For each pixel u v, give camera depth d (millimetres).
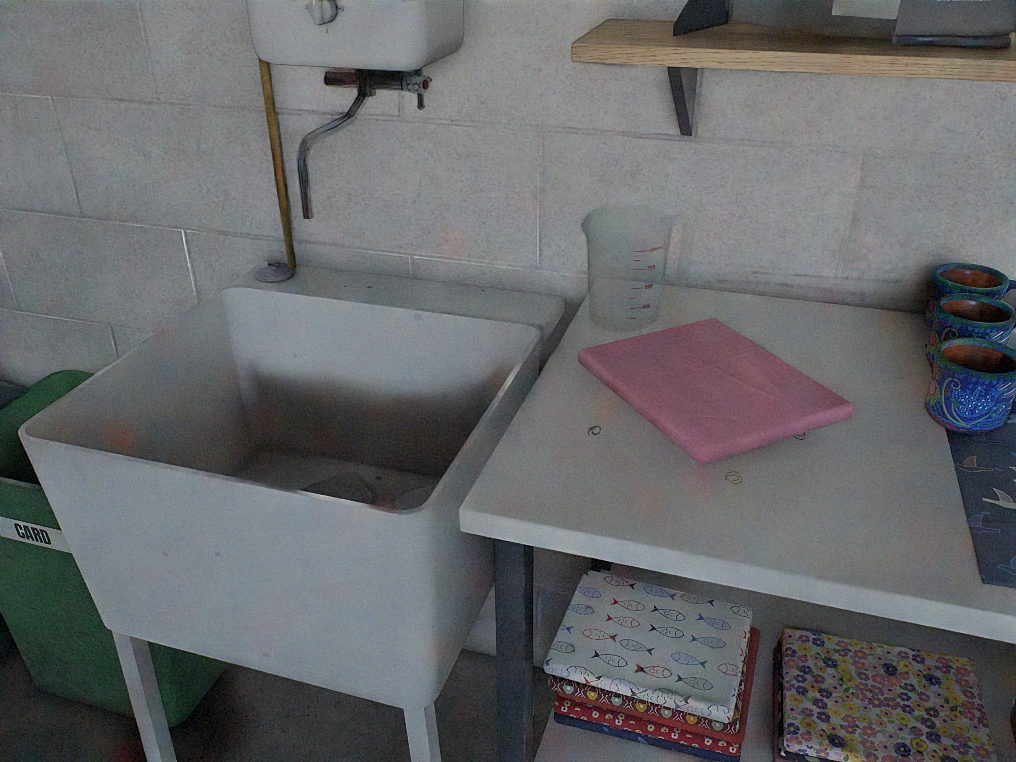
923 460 979
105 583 1229
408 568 1021
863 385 1120
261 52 1227
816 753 1198
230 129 1515
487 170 1405
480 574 1270
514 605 1012
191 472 1048
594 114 1311
